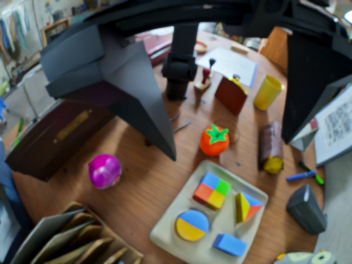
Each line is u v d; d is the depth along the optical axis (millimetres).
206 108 395
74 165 256
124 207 227
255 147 336
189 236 176
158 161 289
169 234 194
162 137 76
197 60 569
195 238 175
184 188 250
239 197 232
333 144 275
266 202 242
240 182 259
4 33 651
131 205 231
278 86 376
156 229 196
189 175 279
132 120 65
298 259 121
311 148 361
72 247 118
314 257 93
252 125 380
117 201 231
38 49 1794
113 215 215
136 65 61
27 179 207
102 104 54
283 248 183
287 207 244
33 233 63
